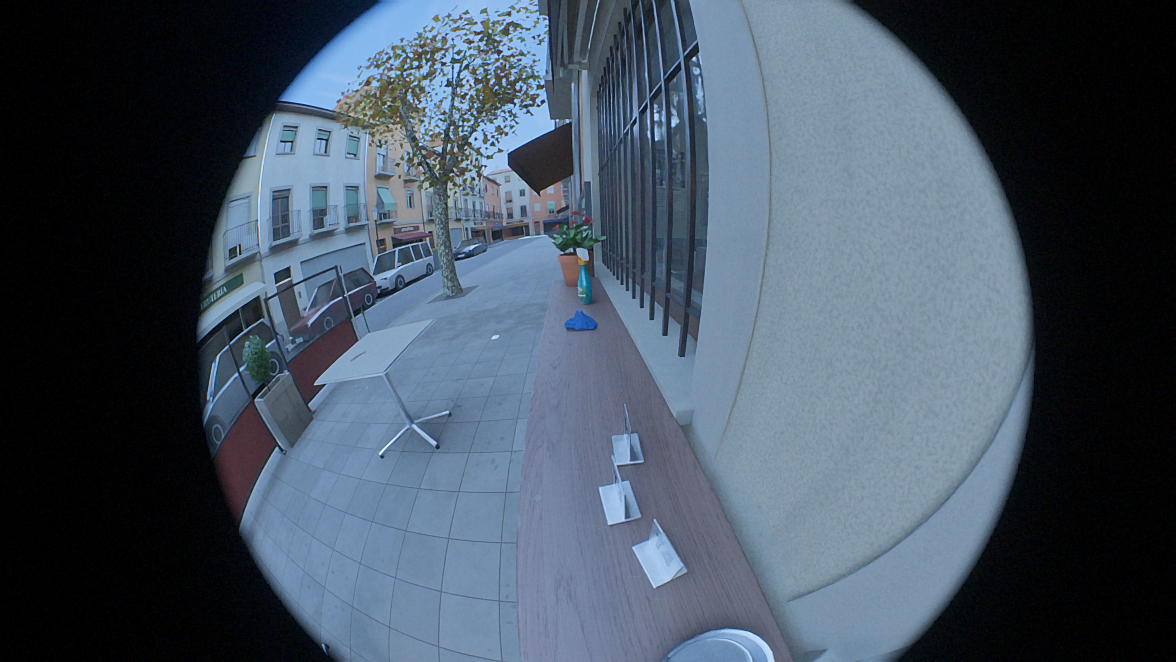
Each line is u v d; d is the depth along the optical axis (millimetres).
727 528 244
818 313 167
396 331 1302
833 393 156
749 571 186
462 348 2640
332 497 728
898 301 90
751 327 259
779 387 226
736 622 133
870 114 52
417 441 1366
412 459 1221
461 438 1447
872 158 72
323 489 734
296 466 729
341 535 549
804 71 76
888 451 95
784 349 215
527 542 236
